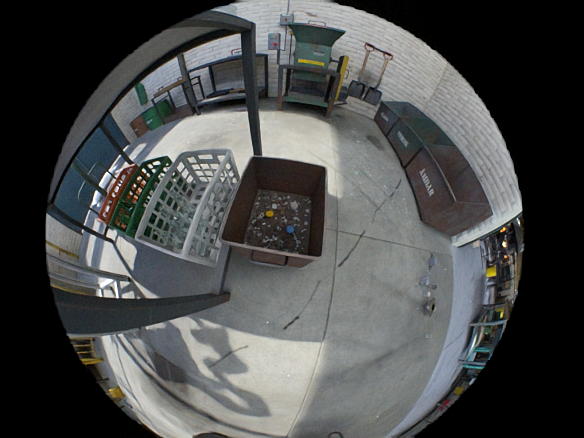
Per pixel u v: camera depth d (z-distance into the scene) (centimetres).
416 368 36.6
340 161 89.3
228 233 40.3
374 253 67.3
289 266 63.5
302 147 91.9
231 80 106.5
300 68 63.3
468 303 48.4
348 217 73.5
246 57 16.8
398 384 33.9
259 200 62.8
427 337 44.5
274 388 41.0
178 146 94.1
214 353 46.4
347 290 60.5
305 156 88.3
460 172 50.4
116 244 58.4
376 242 69.5
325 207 40.0
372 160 94.7
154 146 99.8
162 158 52.1
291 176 54.3
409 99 71.6
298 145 92.6
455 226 57.8
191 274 59.1
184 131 105.2
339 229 70.8
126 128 86.3
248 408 32.9
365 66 58.1
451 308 51.5
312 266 63.9
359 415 25.7
